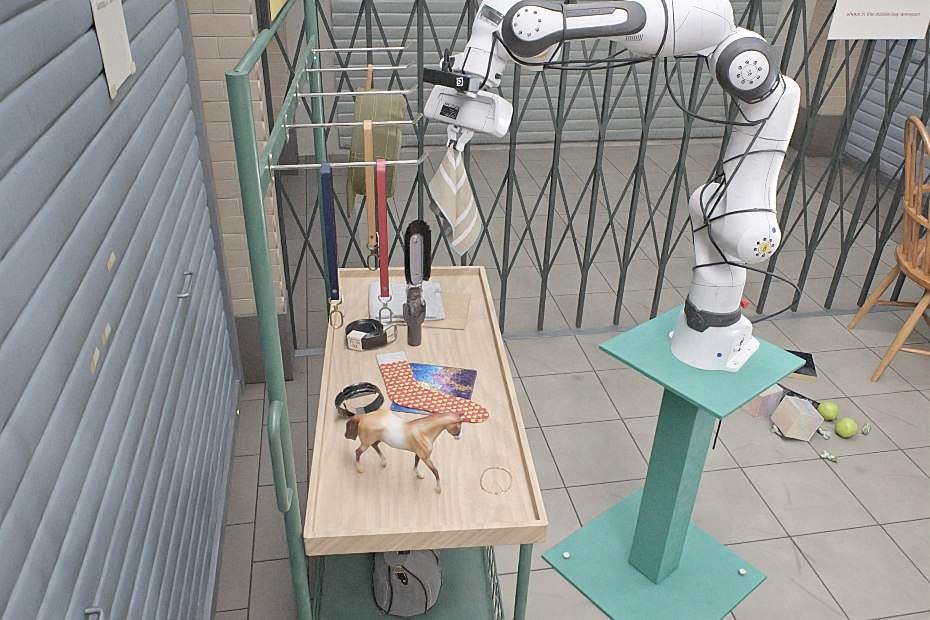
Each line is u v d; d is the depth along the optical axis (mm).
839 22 2702
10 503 864
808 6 5155
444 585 1873
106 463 1197
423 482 1301
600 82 5126
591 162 5098
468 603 1829
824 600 2063
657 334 1824
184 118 2087
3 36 920
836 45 4979
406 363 1596
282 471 1024
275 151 1003
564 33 1358
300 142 4984
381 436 1248
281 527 2225
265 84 2453
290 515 1131
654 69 2672
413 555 1717
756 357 1751
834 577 2132
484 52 1459
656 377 1668
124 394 1325
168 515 1586
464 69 1474
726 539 2242
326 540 1166
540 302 3102
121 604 1225
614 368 2994
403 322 1746
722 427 2695
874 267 3324
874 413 2795
